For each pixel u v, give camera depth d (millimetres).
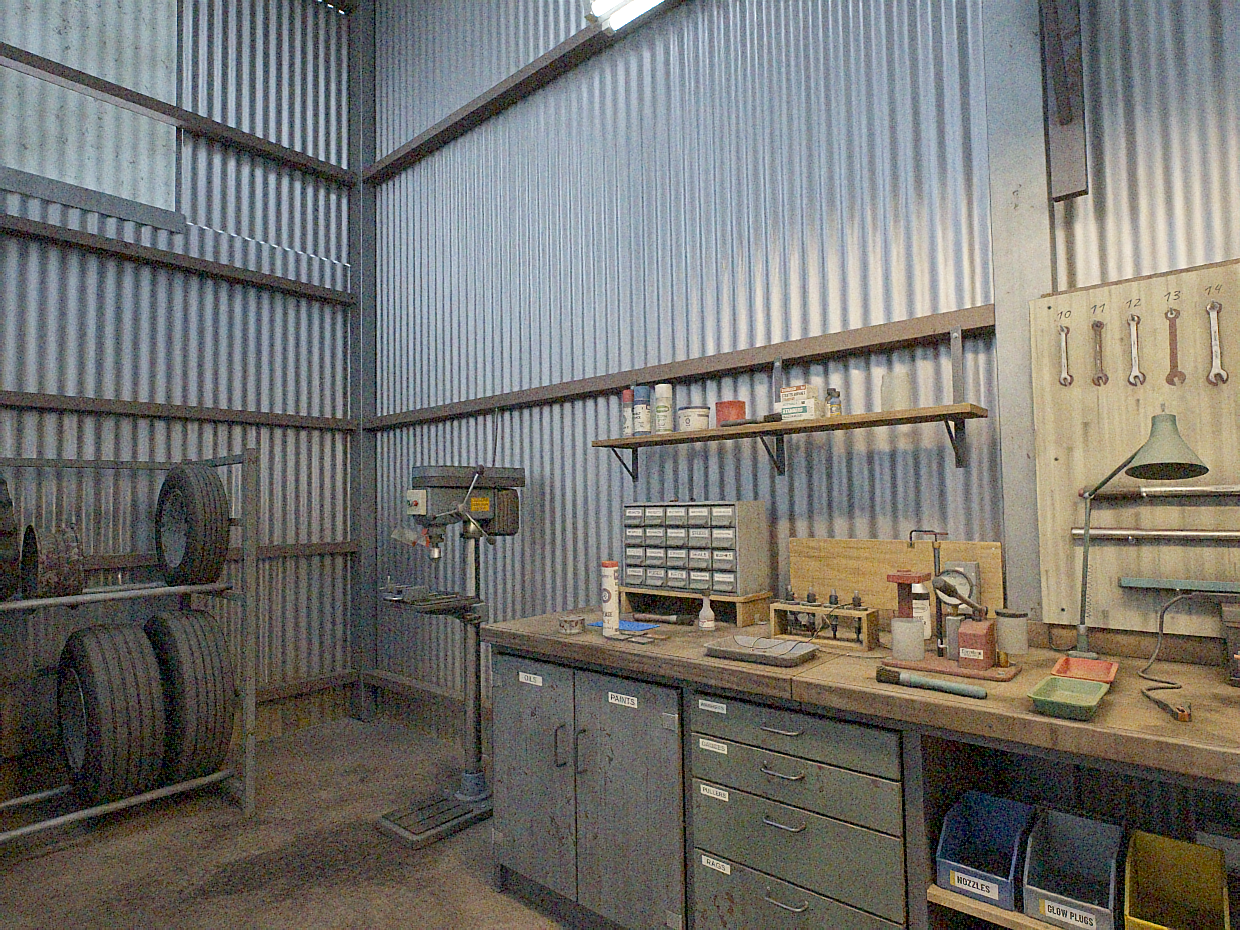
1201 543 1682
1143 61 1890
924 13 2273
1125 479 1783
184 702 2898
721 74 2797
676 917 1868
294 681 4117
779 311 2605
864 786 1543
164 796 3244
